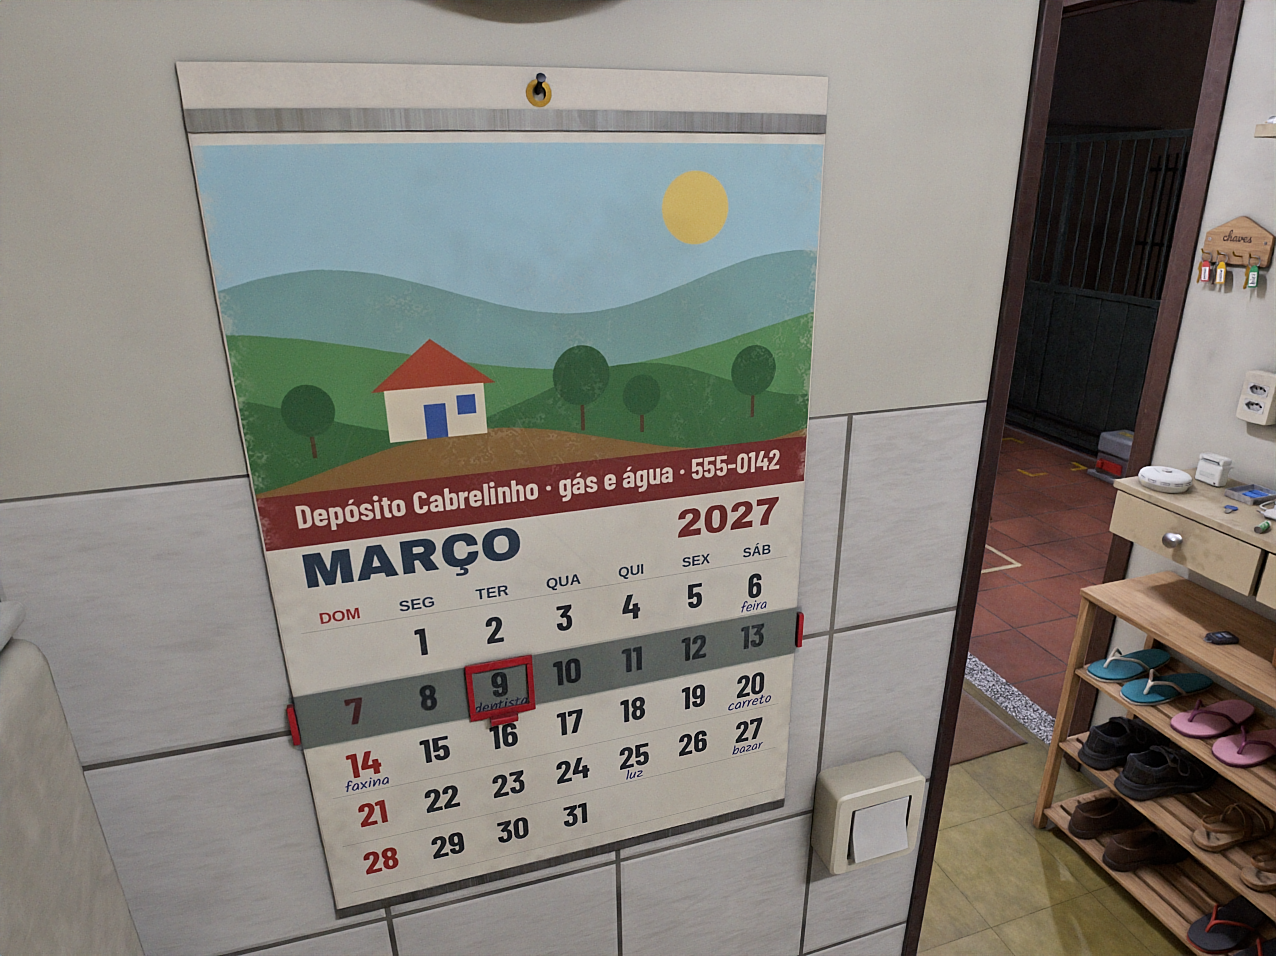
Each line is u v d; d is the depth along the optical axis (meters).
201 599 0.397
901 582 0.536
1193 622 1.747
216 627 0.404
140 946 0.365
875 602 0.535
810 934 0.631
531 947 0.543
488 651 0.453
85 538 0.370
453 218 0.372
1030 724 2.558
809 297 0.443
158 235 0.340
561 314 0.403
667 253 0.410
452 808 0.480
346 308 0.371
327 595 0.413
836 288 0.449
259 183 0.343
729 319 0.432
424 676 0.445
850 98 0.415
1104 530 3.990
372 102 0.346
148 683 0.402
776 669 0.523
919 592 0.544
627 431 0.435
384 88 0.346
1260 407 1.704
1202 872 1.897
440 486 0.413
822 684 0.544
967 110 0.437
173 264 0.345
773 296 0.436
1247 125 1.677
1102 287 9.179
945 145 0.440
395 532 0.413
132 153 0.327
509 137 0.368
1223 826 1.727
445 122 0.357
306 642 0.417
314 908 0.478
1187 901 1.819
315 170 0.348
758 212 0.418
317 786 0.447
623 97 0.378
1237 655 1.620
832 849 0.562
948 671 0.577
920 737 0.593
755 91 0.397
